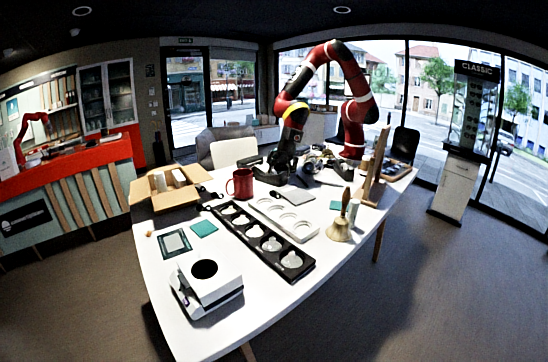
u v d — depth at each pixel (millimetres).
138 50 2555
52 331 548
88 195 1260
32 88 1492
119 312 881
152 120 3230
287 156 843
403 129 2357
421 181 2448
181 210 688
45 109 1807
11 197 728
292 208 696
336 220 530
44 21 733
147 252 481
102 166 1299
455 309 733
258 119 4357
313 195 758
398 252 1351
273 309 346
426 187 2396
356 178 924
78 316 744
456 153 1370
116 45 2263
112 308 893
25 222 861
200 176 761
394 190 794
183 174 844
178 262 374
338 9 1916
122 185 1463
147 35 2469
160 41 2726
